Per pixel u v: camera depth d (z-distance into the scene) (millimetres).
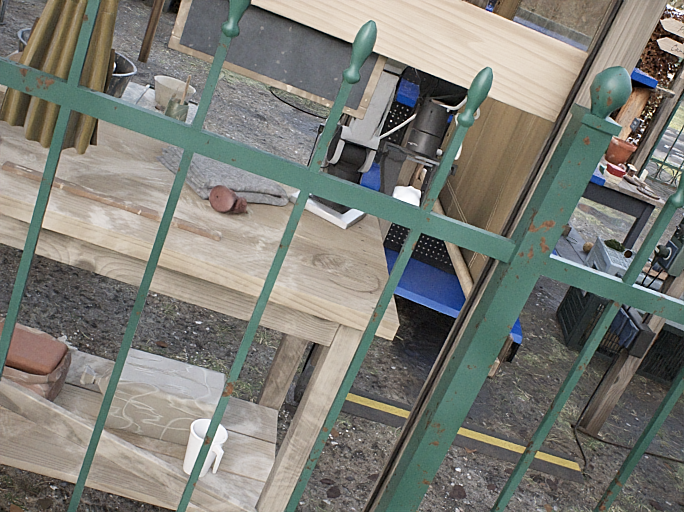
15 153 1556
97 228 1425
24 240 1472
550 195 1230
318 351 2706
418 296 3615
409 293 3612
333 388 1618
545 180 1250
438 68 1322
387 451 2725
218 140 1190
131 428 1916
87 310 2793
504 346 1548
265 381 2252
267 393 2227
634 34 1275
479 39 1307
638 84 3439
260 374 2847
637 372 4145
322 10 1278
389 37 1299
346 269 1662
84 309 2792
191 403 1905
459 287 3881
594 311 4052
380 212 1245
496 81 1335
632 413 3716
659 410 1424
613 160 4713
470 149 3782
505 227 1409
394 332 1534
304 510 2316
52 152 1187
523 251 1265
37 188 1461
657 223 1280
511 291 1291
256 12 1295
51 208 1414
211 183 1714
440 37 1303
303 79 1340
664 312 1337
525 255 1267
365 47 1142
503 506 1485
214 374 2032
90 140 1416
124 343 1317
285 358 2186
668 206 1266
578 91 1324
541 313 4405
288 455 1677
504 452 2979
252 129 5397
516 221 1397
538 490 2861
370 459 2649
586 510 2864
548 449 3129
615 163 4717
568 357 4010
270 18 1299
